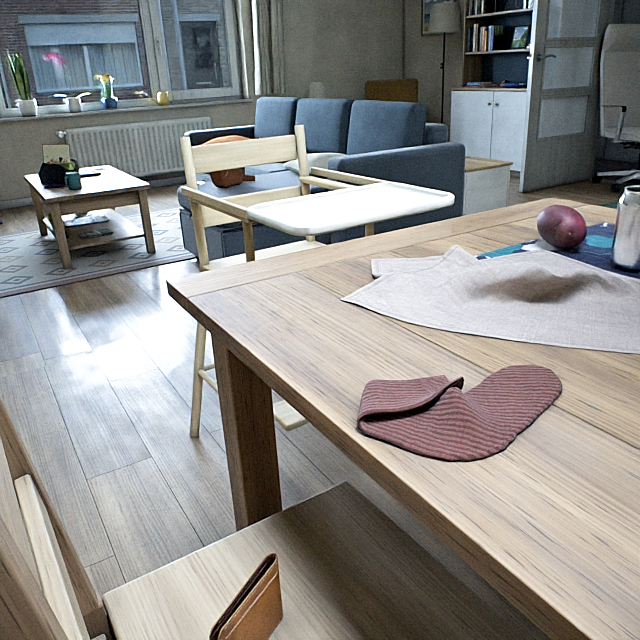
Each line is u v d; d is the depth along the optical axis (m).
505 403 0.535
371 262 0.948
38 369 2.320
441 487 0.442
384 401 0.531
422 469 0.462
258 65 6.023
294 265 0.956
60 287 3.231
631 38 4.792
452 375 0.599
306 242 1.725
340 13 6.466
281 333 0.713
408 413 0.529
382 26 6.785
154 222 4.527
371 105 3.695
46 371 2.301
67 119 5.400
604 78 4.872
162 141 5.774
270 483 1.033
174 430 1.880
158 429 1.889
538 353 0.634
